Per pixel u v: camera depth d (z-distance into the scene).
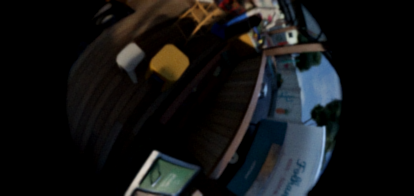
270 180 1.042
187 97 0.977
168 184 0.372
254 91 0.812
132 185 0.238
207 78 1.124
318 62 2.329
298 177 0.580
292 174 0.743
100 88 0.609
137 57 0.609
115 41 0.629
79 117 0.340
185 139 1.007
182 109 0.944
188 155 0.696
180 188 0.424
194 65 1.501
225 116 0.877
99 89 0.599
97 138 0.547
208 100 1.154
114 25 0.514
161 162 0.361
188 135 1.028
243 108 0.790
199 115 1.083
